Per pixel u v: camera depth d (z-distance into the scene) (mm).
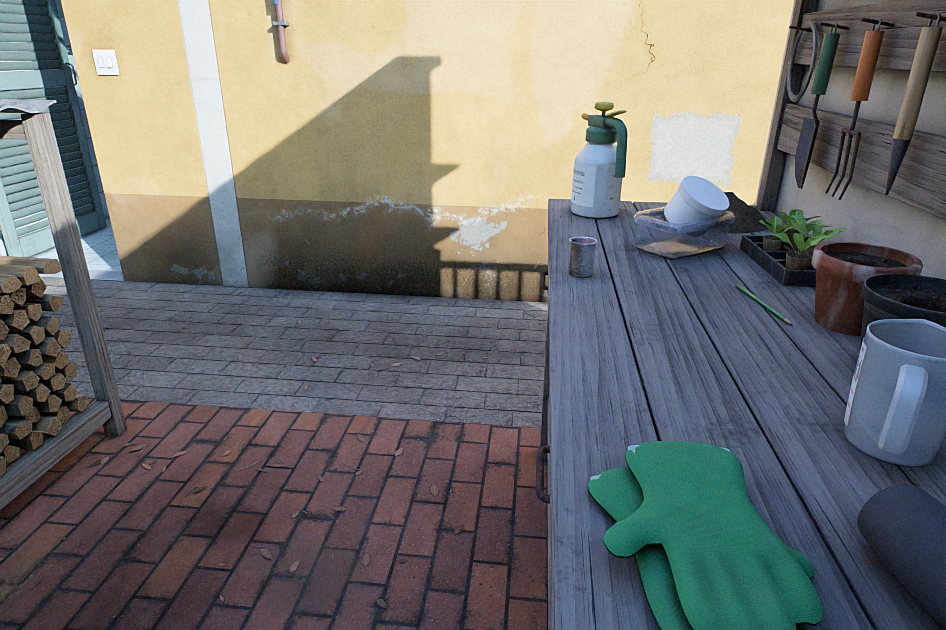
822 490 590
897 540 468
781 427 689
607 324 944
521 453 2041
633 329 928
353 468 1956
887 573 497
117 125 3153
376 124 3009
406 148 3038
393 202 3152
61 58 4020
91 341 1965
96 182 4396
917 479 607
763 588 438
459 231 3173
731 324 949
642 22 2712
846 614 460
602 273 1161
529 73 2844
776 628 409
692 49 2732
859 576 494
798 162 1359
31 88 4020
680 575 451
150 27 2948
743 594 437
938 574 433
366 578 1553
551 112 2900
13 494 1689
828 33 1229
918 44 928
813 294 1071
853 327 909
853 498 580
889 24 1067
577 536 531
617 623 451
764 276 1154
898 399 560
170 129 3131
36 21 3831
